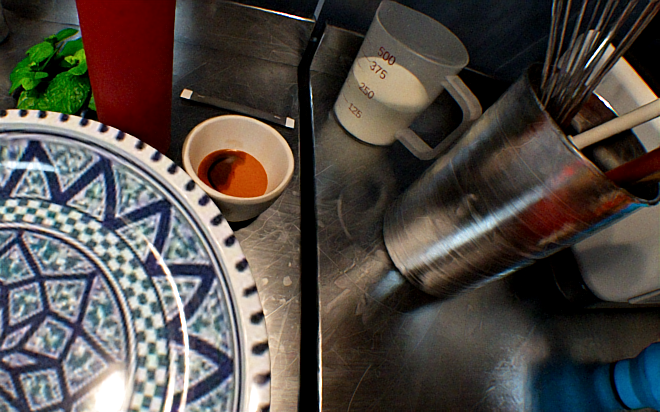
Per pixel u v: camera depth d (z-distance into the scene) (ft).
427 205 0.726
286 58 1.224
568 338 0.823
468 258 0.661
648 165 0.362
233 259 0.578
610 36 0.343
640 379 0.674
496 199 0.559
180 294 0.634
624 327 0.882
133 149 0.665
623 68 0.724
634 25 0.319
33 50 0.914
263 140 0.803
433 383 0.697
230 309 0.568
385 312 0.777
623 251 0.682
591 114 0.593
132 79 0.622
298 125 1.072
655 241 0.605
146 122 0.735
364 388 0.669
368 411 0.643
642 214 0.645
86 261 0.644
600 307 0.838
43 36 1.088
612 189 0.400
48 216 0.675
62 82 0.863
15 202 0.674
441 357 0.735
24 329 0.558
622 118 0.518
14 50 1.024
